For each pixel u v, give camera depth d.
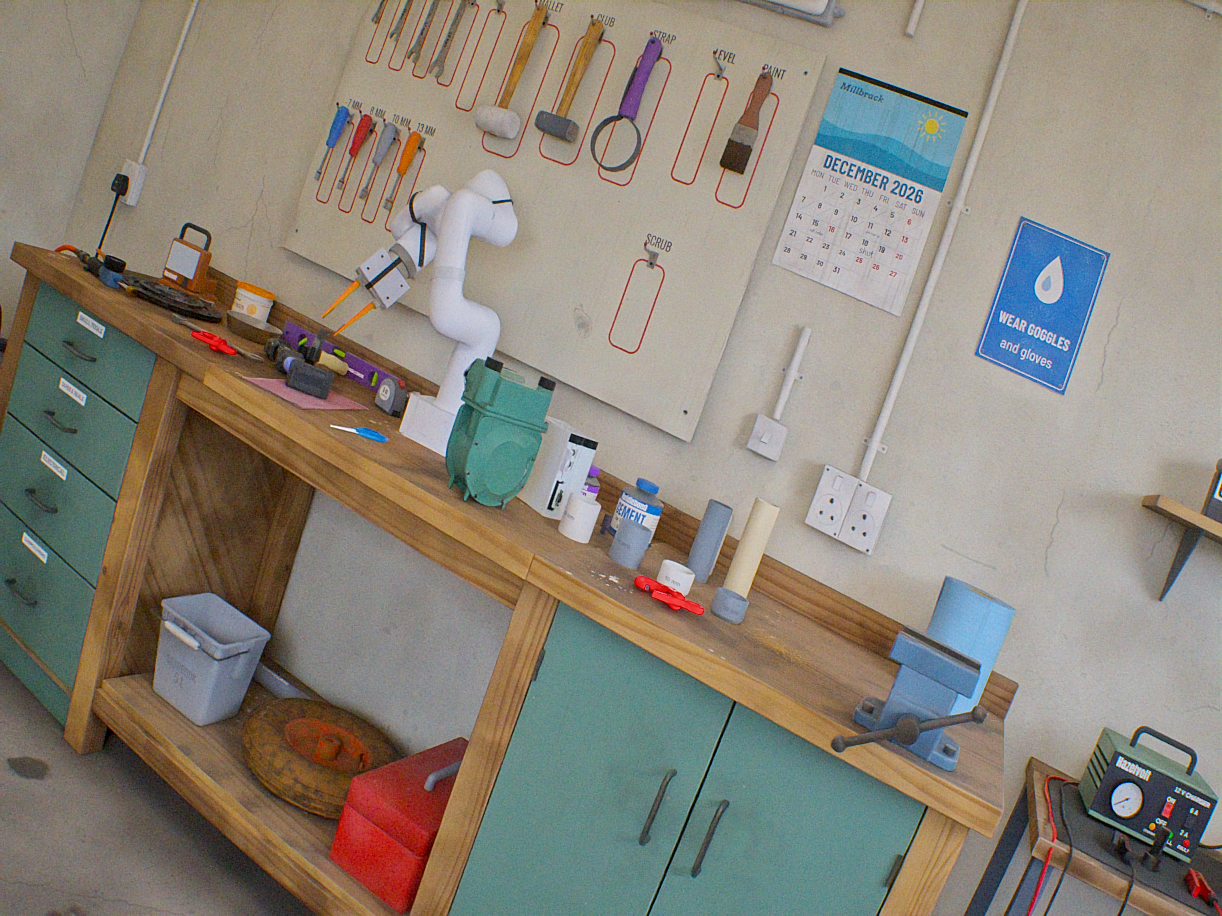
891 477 2.012
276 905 1.918
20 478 2.166
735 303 2.120
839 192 2.073
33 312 2.176
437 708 2.390
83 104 2.919
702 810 1.503
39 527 2.128
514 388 1.710
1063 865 1.374
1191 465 1.782
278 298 2.641
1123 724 1.807
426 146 2.440
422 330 2.455
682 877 1.509
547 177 2.305
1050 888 1.840
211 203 2.764
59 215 2.991
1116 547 1.833
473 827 1.652
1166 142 1.819
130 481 2.006
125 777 2.065
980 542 1.937
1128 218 1.846
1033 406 1.908
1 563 2.186
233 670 2.095
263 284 2.666
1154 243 1.825
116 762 2.099
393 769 1.938
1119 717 1.811
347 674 2.496
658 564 1.921
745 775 1.480
